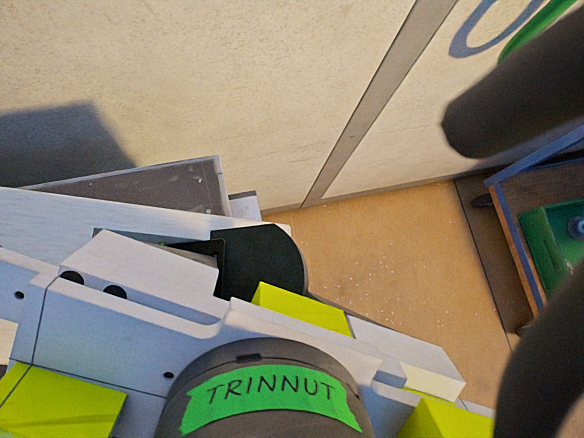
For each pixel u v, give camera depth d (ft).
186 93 1.865
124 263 0.390
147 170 1.276
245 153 2.727
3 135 1.854
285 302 0.372
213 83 1.836
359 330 0.460
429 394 0.448
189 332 0.333
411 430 0.358
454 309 4.632
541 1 1.773
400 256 4.724
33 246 0.593
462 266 4.779
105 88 1.689
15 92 1.581
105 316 0.321
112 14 1.315
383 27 1.709
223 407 0.263
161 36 1.466
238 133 2.403
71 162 2.275
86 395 0.328
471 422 0.353
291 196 4.092
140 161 2.472
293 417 0.254
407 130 2.987
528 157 3.795
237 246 0.677
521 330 4.411
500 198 4.294
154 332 0.328
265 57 1.733
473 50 2.061
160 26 1.417
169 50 1.550
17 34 1.304
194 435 0.250
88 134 2.020
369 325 0.483
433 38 1.875
